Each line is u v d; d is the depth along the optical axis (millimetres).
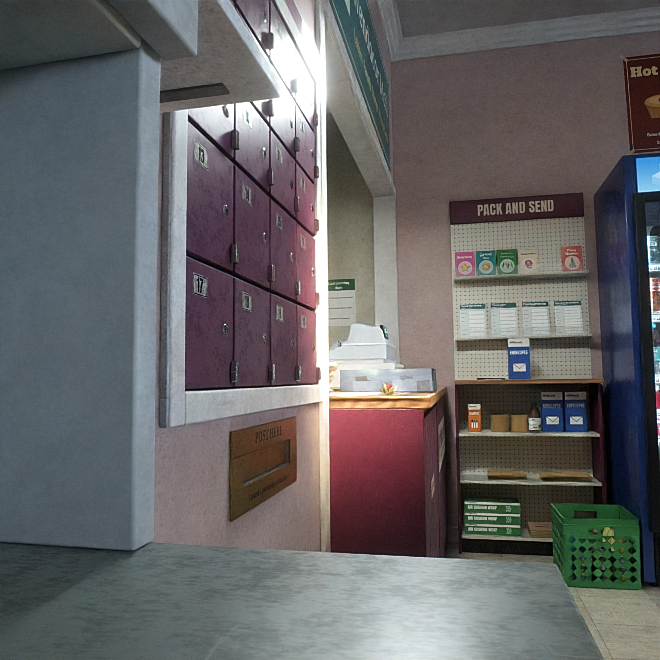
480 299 3546
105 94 267
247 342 1072
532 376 3448
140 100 263
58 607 186
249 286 1090
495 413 3476
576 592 2629
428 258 3648
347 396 1701
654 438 2644
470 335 3499
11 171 274
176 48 267
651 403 2658
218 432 955
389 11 3358
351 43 2294
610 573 2660
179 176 810
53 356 262
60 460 257
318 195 1626
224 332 964
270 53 1258
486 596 193
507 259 3515
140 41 263
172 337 780
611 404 3172
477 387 3510
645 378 2672
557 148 3531
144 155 264
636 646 2086
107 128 265
